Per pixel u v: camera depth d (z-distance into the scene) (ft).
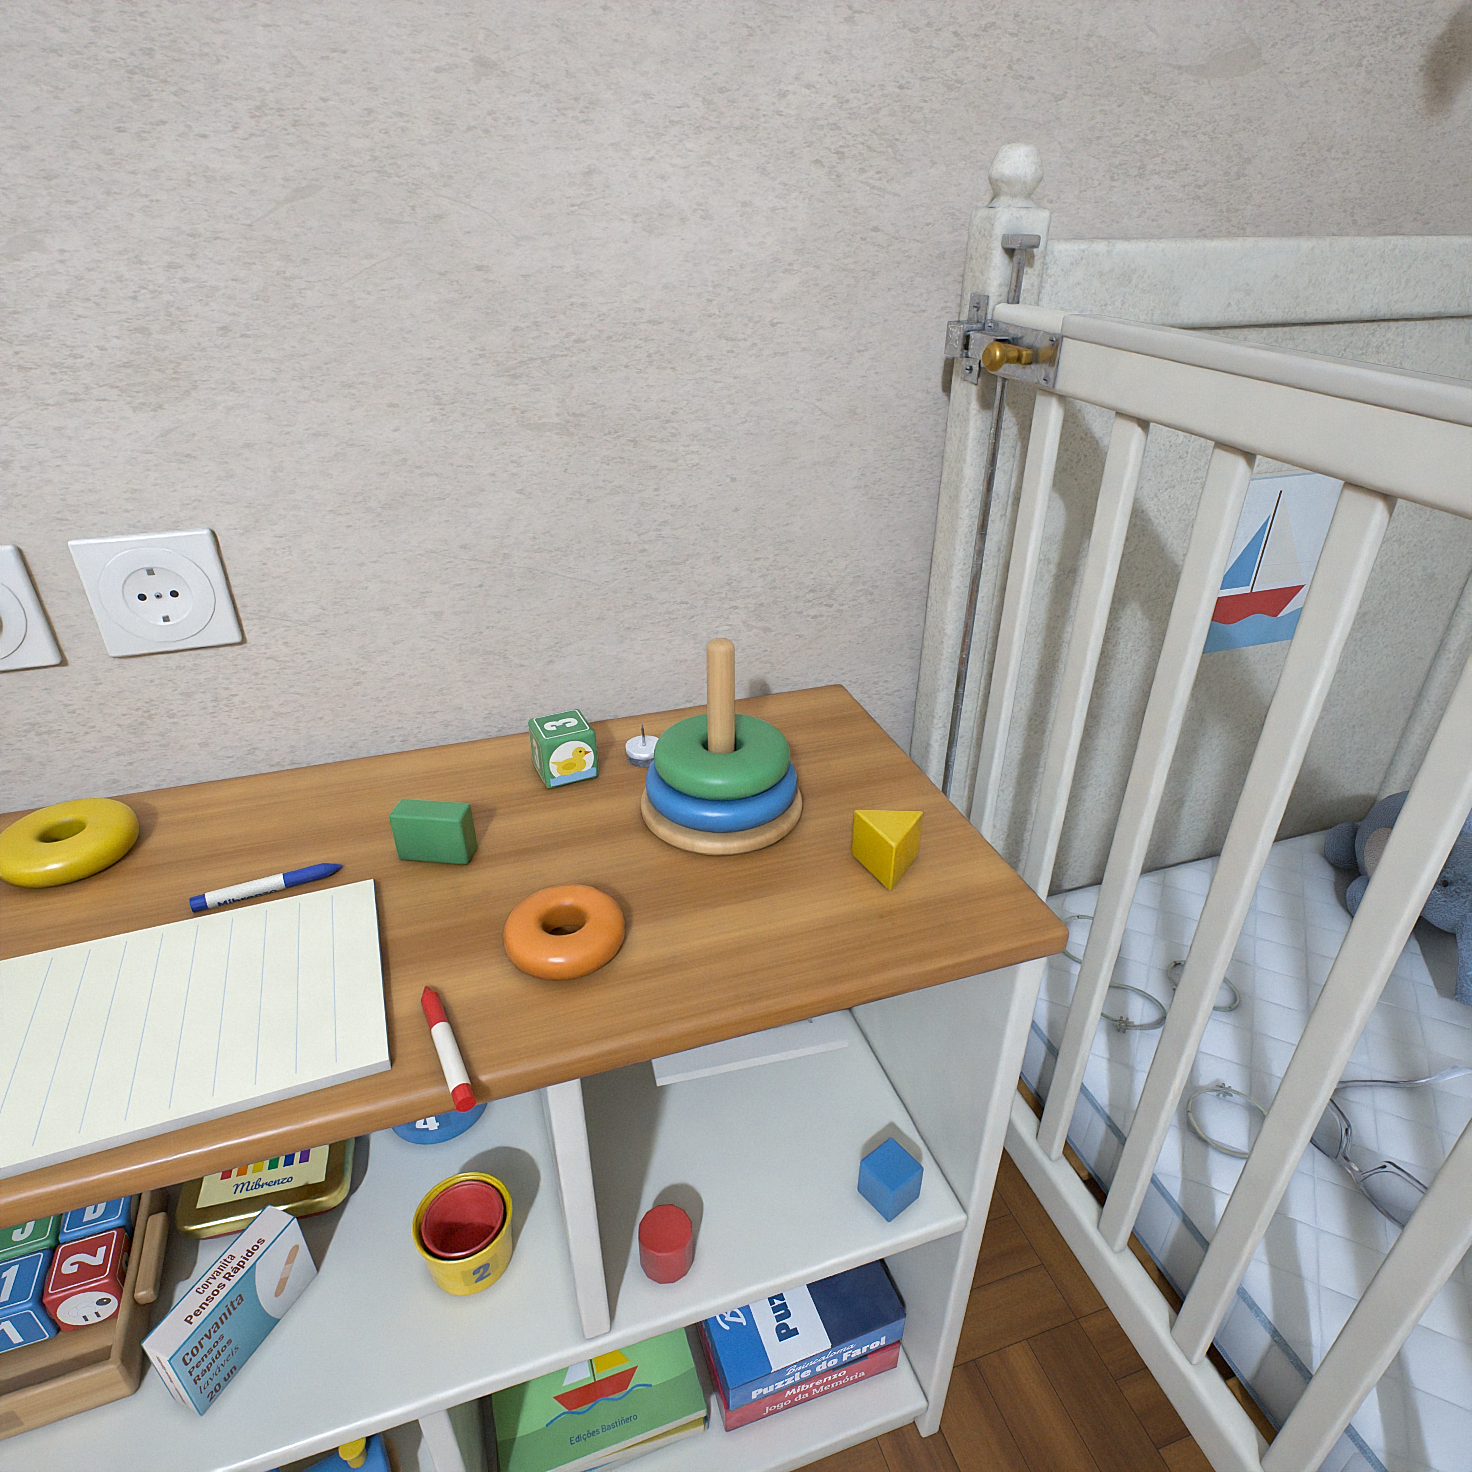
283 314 1.878
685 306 2.115
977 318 2.120
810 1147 2.409
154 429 1.902
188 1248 2.173
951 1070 2.217
